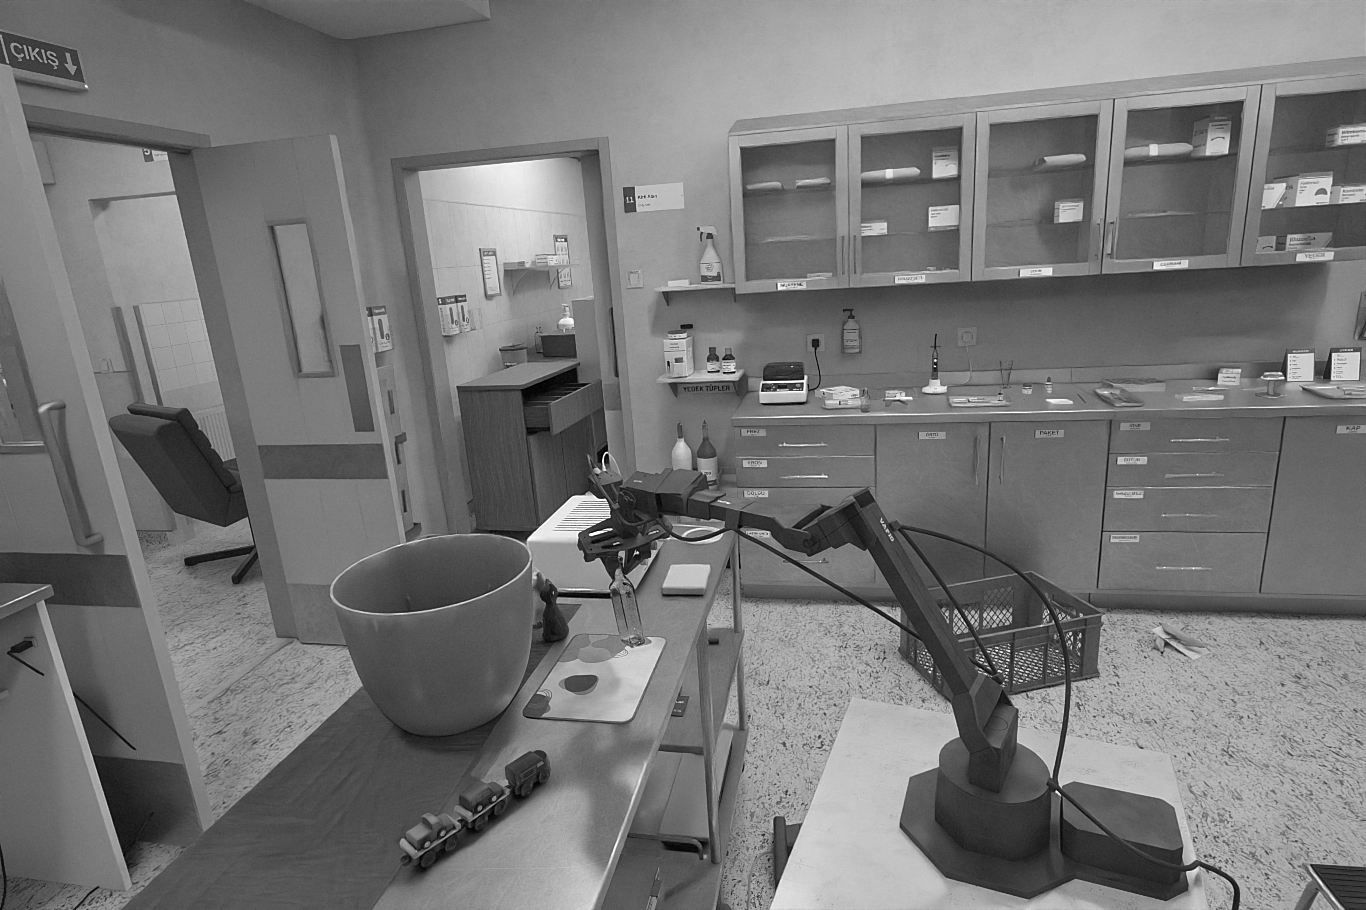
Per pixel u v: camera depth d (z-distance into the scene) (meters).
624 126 3.575
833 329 3.636
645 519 1.116
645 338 3.830
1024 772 0.880
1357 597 2.967
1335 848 1.941
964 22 3.194
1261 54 3.024
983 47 3.204
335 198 2.792
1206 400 2.962
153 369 4.637
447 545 1.311
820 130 3.114
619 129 3.583
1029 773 0.877
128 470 4.700
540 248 6.162
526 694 1.248
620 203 3.675
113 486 1.909
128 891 2.061
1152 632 3.022
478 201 5.117
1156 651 2.886
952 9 3.190
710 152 3.531
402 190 3.864
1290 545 2.948
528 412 4.228
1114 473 3.004
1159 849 0.797
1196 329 3.331
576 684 1.264
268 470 3.172
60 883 2.105
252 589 4.031
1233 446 2.893
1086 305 3.392
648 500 1.065
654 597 1.710
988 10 3.165
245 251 2.923
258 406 3.099
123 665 2.054
